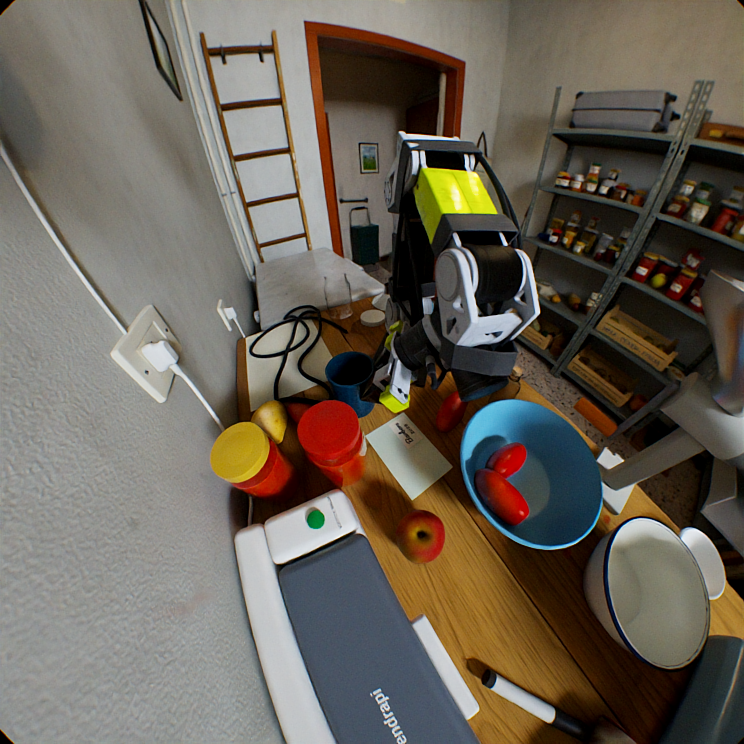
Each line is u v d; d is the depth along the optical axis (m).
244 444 0.217
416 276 0.262
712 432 0.113
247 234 1.165
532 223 1.526
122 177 0.176
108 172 0.149
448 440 0.347
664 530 0.147
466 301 0.157
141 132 0.219
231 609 0.146
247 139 0.850
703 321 0.587
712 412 0.113
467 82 1.009
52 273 0.088
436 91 1.707
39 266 0.077
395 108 2.041
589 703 0.087
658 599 0.124
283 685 0.101
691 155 0.460
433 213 0.178
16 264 0.060
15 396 0.056
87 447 0.095
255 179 1.011
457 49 0.827
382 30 0.666
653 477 0.885
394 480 0.307
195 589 0.125
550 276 1.592
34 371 0.070
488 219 0.164
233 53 0.537
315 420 0.239
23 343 0.065
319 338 0.562
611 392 1.177
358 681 0.106
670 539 0.141
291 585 0.161
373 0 0.535
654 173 0.664
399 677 0.107
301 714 0.086
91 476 0.090
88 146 0.113
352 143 2.185
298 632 0.133
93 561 0.067
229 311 0.559
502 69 0.980
